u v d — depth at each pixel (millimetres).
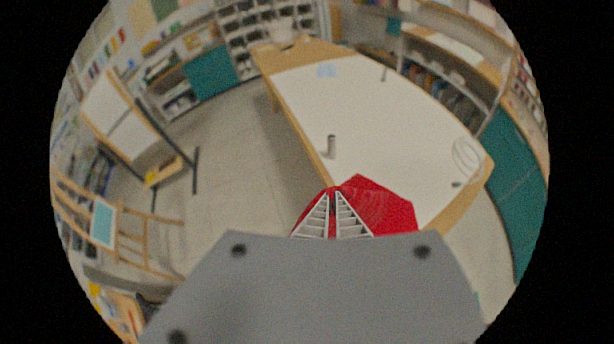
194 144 1801
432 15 749
